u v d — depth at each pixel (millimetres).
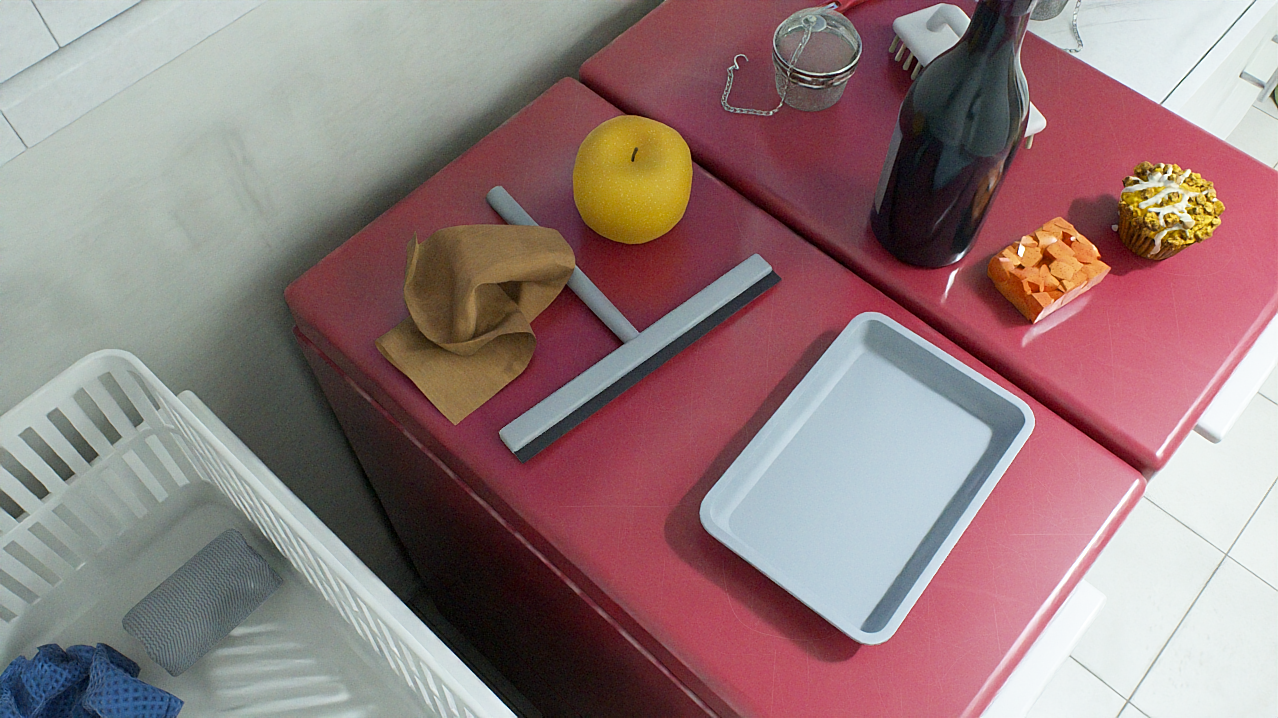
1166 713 1534
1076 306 840
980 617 713
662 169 800
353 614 635
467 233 825
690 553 733
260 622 723
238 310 921
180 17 698
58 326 781
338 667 708
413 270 800
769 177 902
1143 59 1146
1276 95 2136
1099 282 844
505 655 1341
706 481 760
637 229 818
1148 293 847
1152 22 1175
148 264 811
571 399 777
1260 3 1195
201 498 755
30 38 645
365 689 701
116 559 727
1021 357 816
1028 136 912
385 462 1012
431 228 871
